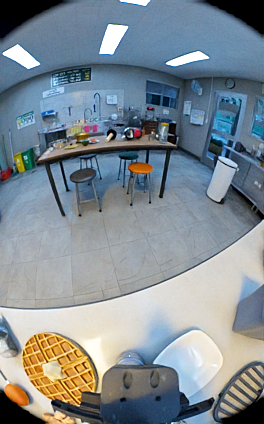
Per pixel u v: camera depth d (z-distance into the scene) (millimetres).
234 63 766
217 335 169
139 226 1444
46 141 2837
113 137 1389
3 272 809
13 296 683
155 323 209
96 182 2131
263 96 911
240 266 294
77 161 2942
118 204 1712
